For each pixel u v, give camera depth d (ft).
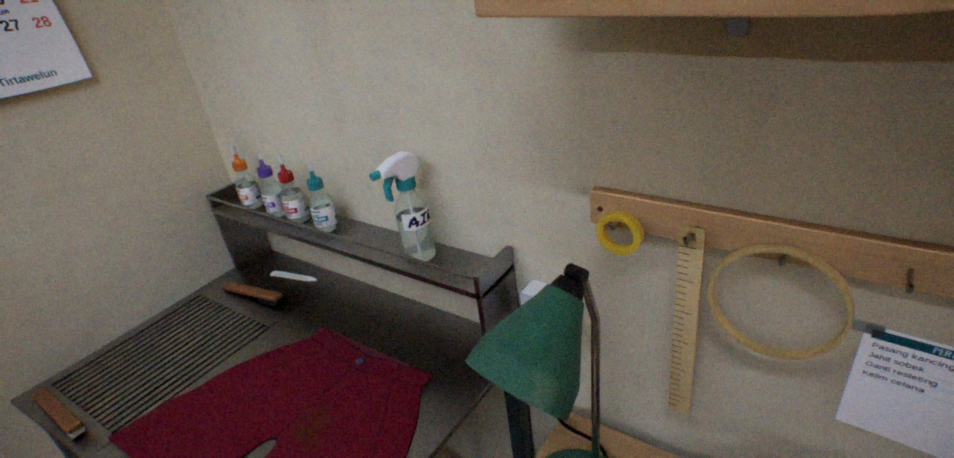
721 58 1.991
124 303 3.990
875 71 1.757
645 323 2.756
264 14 3.280
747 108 2.021
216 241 4.463
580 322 2.118
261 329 3.710
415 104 2.936
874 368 2.205
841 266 2.036
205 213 4.343
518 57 2.454
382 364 3.254
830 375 2.328
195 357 3.546
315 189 3.477
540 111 2.519
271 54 3.419
